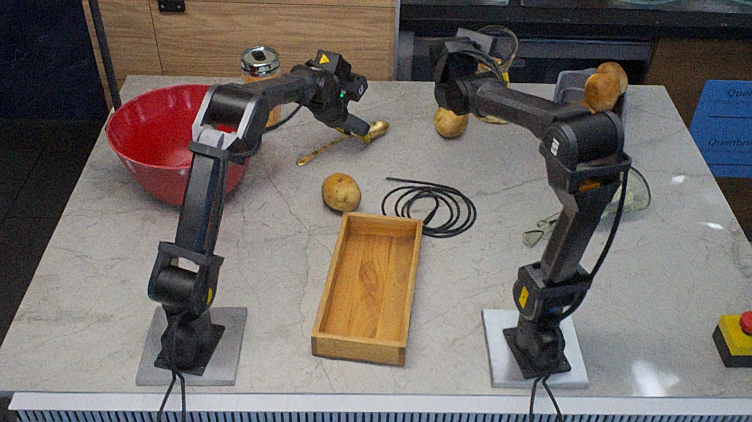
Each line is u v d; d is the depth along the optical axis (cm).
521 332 119.5
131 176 156.0
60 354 121.4
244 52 161.0
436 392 118.0
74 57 296.3
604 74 163.6
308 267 137.7
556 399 118.1
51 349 122.1
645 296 134.9
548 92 185.6
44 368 119.2
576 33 209.5
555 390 119.0
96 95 307.7
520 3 215.1
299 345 124.1
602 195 97.2
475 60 122.2
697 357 124.9
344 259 138.0
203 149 109.4
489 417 116.9
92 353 121.7
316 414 116.0
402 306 129.7
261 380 118.7
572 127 94.1
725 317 124.5
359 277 134.6
